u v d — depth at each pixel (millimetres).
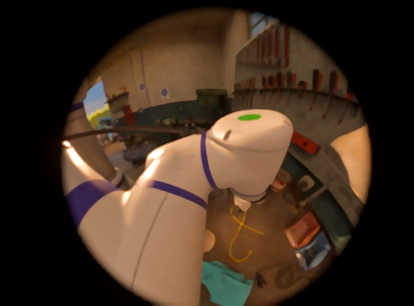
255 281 114
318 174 236
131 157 1605
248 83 611
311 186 266
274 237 244
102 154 184
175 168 76
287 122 58
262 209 360
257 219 323
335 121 124
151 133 1840
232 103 1140
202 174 88
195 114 1844
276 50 200
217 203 398
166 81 1179
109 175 225
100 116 13118
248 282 110
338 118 108
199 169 87
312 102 192
